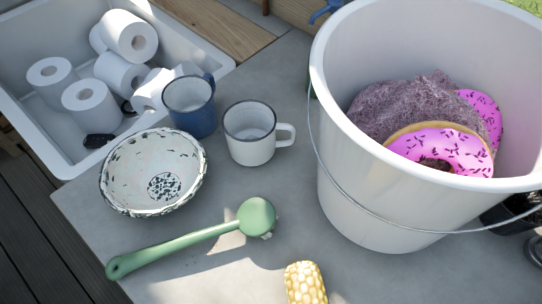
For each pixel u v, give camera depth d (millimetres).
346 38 413
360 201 390
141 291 472
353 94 513
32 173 1620
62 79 856
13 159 1663
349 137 293
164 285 476
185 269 488
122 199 515
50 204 1531
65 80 865
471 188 264
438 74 463
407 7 420
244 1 843
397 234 418
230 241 510
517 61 404
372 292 471
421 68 488
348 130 293
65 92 829
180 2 841
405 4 417
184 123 568
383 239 446
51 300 1311
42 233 1460
